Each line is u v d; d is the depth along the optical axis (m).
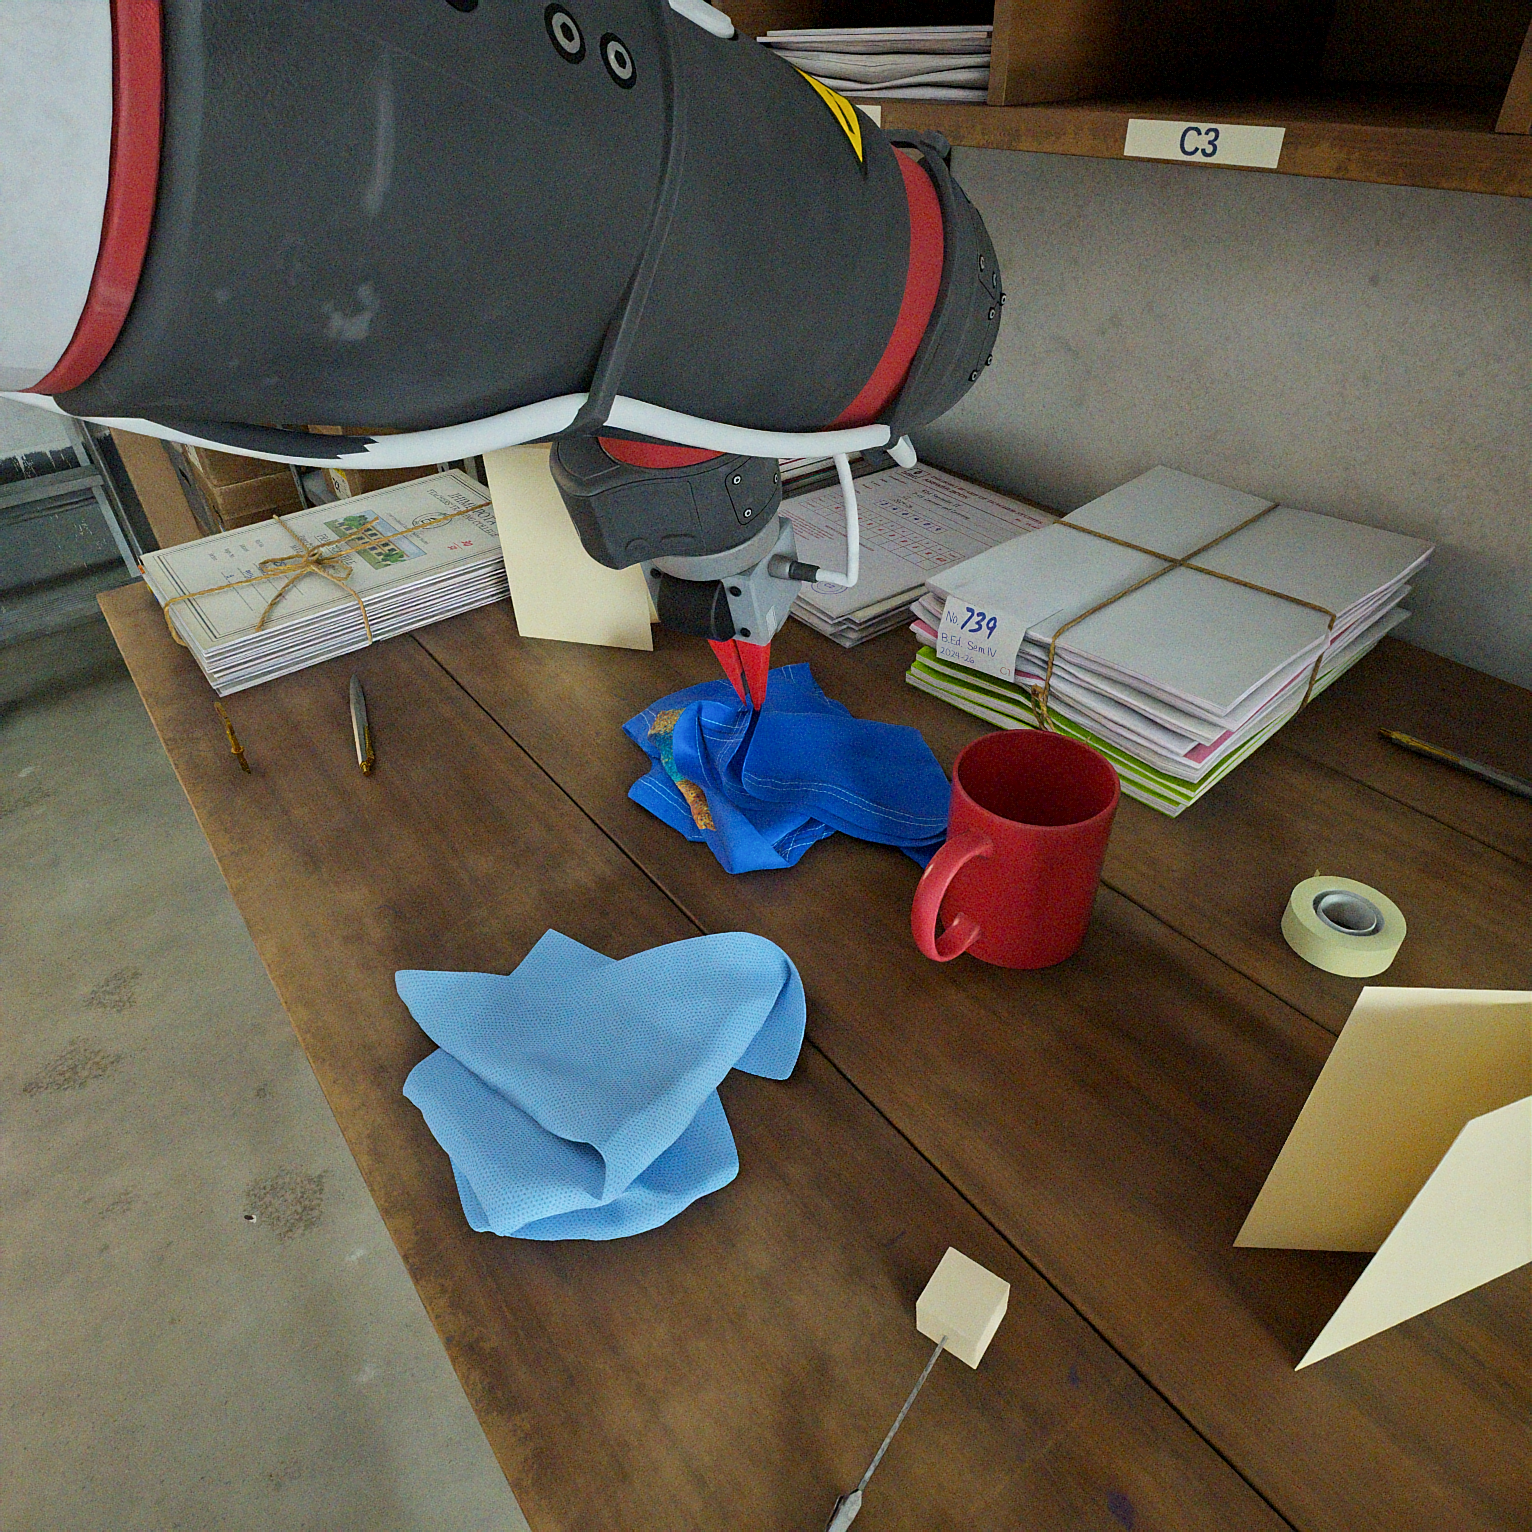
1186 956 0.517
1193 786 0.595
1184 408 0.858
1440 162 0.381
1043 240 0.904
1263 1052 0.468
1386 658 0.746
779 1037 0.480
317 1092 1.357
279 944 0.543
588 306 0.171
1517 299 0.641
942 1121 0.445
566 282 0.164
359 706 0.715
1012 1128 0.441
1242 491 0.846
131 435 2.298
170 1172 1.264
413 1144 0.443
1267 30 0.621
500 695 0.740
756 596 0.508
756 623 0.523
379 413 0.170
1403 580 0.681
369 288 0.140
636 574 0.747
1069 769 0.519
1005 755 0.525
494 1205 0.396
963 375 0.318
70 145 0.106
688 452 0.432
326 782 0.660
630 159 0.163
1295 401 0.781
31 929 1.623
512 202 0.148
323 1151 1.284
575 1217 0.410
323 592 0.798
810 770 0.620
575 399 0.181
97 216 0.113
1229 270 0.782
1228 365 0.813
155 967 1.549
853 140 0.224
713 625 0.512
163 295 0.122
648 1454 0.343
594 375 0.179
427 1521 0.957
